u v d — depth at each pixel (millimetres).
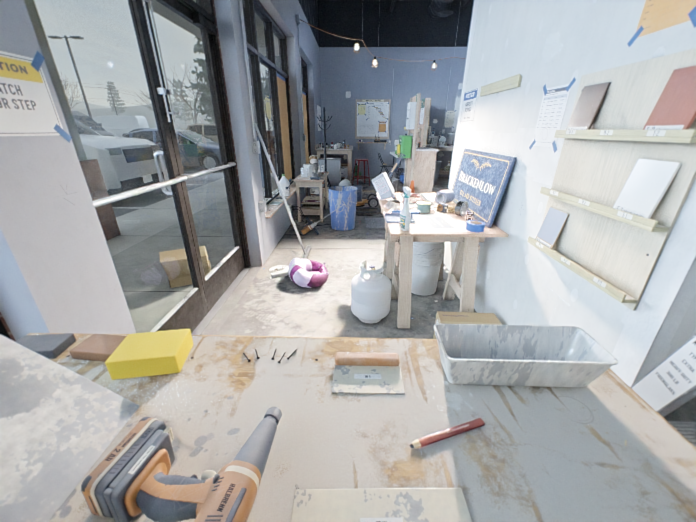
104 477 415
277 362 715
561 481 478
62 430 504
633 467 499
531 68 1725
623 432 556
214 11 2400
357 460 505
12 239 884
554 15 1536
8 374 510
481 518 432
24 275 916
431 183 6077
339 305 2545
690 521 433
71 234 1064
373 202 5618
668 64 965
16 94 891
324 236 4175
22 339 753
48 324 989
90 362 716
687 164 905
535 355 712
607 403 613
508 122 1971
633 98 1081
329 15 7793
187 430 555
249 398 620
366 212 5260
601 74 1221
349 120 8739
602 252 1201
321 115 8705
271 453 516
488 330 704
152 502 407
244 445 482
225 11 2398
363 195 6752
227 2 2376
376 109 8596
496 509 442
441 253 2562
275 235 3798
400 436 545
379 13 7752
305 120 7069
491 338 707
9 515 411
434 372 687
